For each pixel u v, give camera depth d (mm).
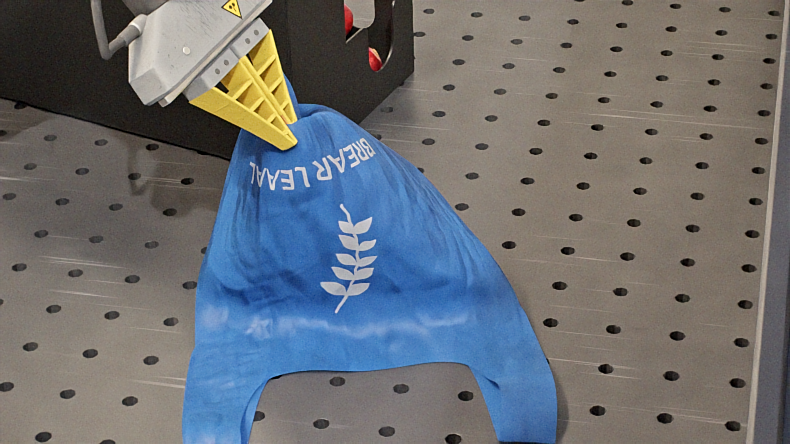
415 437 1380
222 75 1331
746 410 1396
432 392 1424
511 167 1688
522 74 1829
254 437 1385
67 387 1441
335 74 1690
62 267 1576
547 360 1455
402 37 1797
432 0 1966
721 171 1673
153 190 1672
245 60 1350
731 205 1627
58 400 1428
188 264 1574
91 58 1725
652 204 1631
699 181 1660
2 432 1398
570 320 1495
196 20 1324
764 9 1929
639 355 1455
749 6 1935
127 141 1744
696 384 1423
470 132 1741
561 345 1468
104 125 1770
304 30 1618
